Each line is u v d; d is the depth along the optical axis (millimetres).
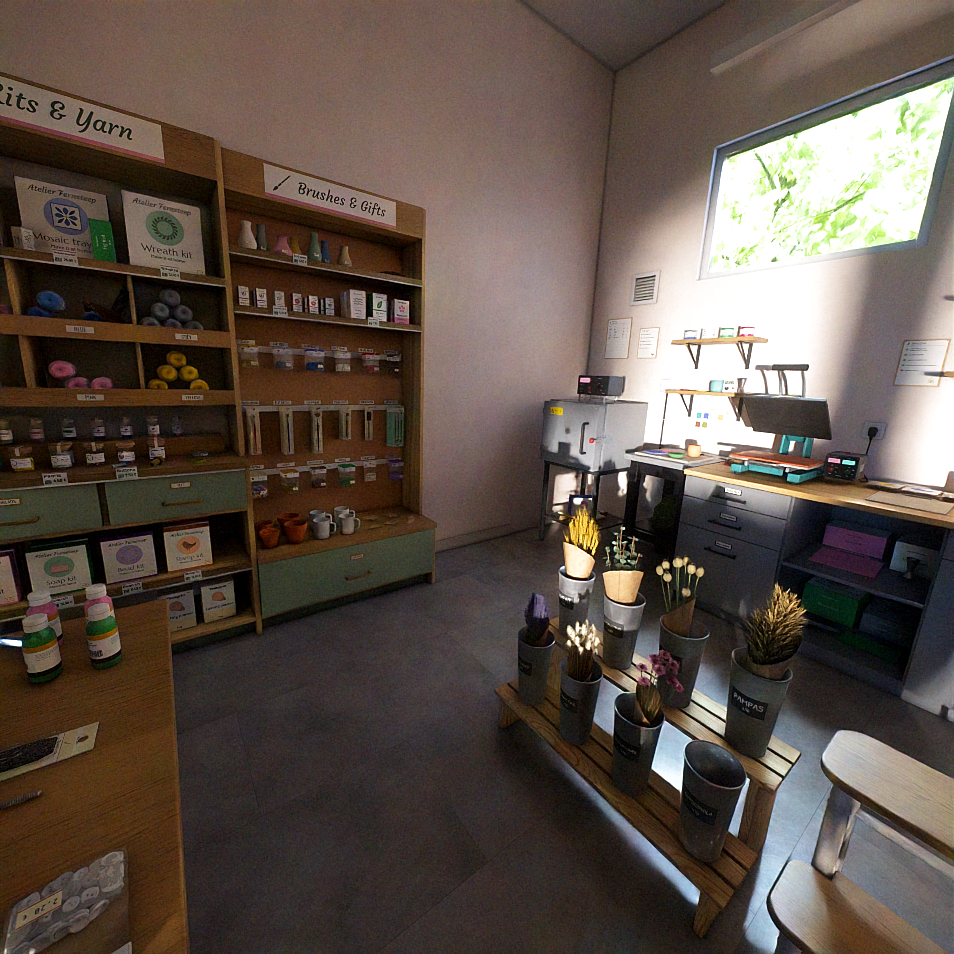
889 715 1686
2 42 1496
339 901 1027
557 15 2721
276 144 2030
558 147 3022
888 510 1697
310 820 1209
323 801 1264
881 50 2073
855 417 2283
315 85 2077
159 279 1750
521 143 2835
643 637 2140
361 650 1957
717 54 1866
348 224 2120
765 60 2448
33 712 561
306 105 2071
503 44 2620
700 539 2330
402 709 1622
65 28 1575
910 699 1756
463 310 2820
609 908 1033
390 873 1088
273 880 1064
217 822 1194
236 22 1857
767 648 1018
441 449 2933
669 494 3091
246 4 1865
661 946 967
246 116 1941
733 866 1008
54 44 1566
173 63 1764
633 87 3093
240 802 1252
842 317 2286
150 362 1903
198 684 1709
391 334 2548
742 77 2546
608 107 3228
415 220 2249
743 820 1065
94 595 689
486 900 1040
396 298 2523
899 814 798
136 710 571
